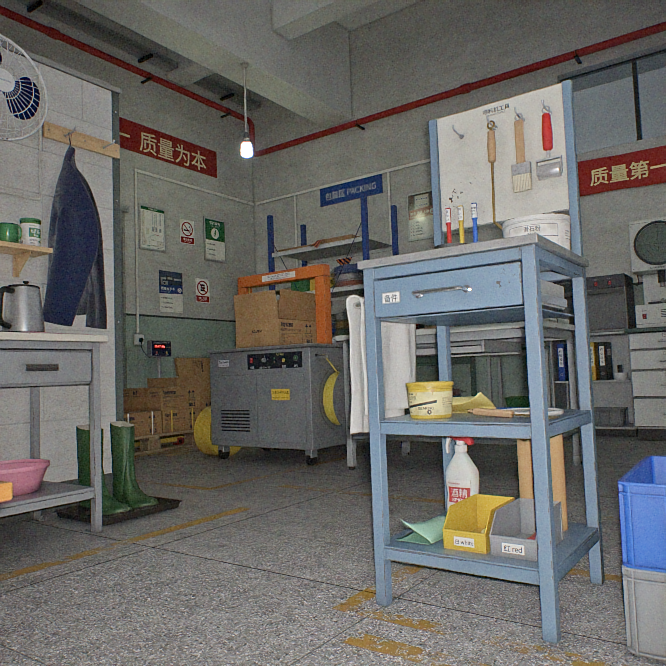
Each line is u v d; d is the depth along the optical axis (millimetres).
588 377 1613
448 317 1532
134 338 5936
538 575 1278
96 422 2345
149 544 2126
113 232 3034
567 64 5363
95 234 2748
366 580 1679
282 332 3981
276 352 3945
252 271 7373
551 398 5355
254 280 4407
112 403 2968
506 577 1319
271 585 1667
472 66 5876
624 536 1213
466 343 3895
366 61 6581
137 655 1272
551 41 5449
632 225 4564
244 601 1556
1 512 2040
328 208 6813
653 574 1172
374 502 1513
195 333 6583
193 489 3145
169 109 6497
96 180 2978
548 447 1291
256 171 7458
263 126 7414
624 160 5058
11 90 2399
